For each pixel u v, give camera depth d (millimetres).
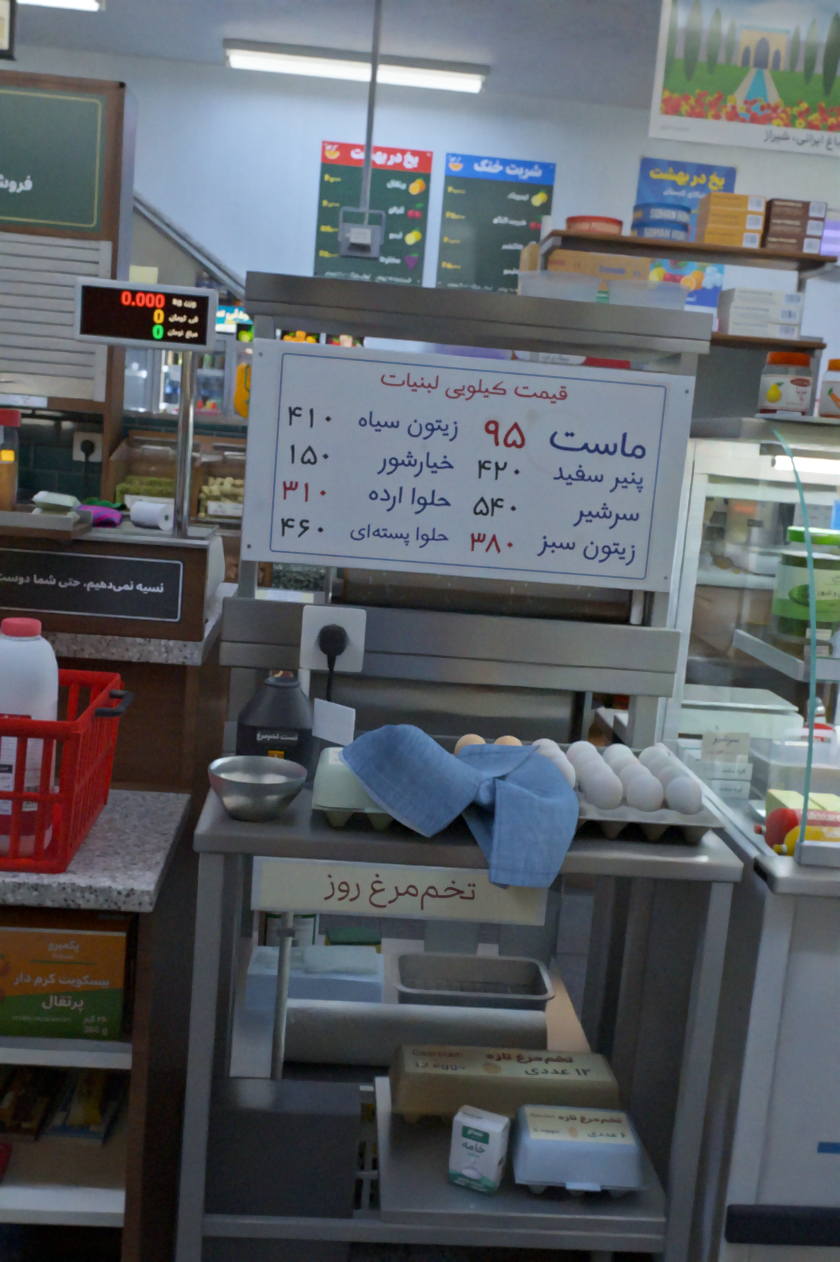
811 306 6533
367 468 1669
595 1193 1508
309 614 1680
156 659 1666
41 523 1546
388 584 1778
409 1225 1446
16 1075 1645
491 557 1698
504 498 1686
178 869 1574
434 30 5376
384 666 1706
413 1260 1851
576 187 6368
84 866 1376
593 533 1701
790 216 3582
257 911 3124
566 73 5835
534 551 1700
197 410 5554
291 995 2032
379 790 1349
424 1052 1666
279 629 1690
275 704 1544
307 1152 1547
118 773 1699
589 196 6379
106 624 1655
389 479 1673
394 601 1797
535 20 5143
